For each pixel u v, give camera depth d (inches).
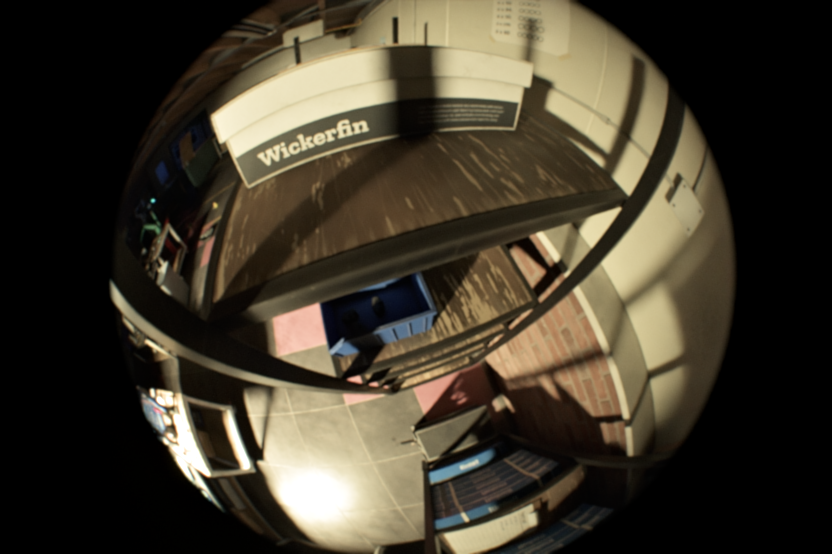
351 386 18.09
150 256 41.93
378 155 8.53
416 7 23.71
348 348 17.59
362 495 35.98
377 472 41.58
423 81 7.07
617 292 20.36
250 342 59.16
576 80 12.87
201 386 44.50
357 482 38.79
